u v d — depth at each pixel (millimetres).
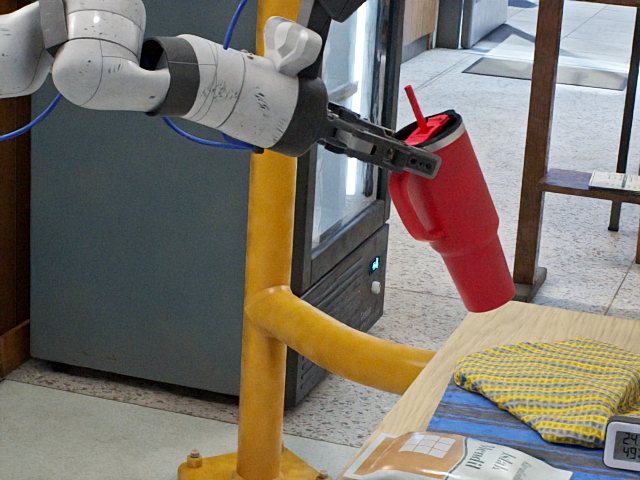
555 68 3866
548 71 3855
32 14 1303
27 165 3309
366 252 3512
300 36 1327
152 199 3156
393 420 1642
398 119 5994
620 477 1527
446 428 1617
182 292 3188
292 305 2657
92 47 1264
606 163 5497
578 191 3844
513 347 1788
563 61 7436
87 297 3265
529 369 1701
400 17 3498
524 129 5953
